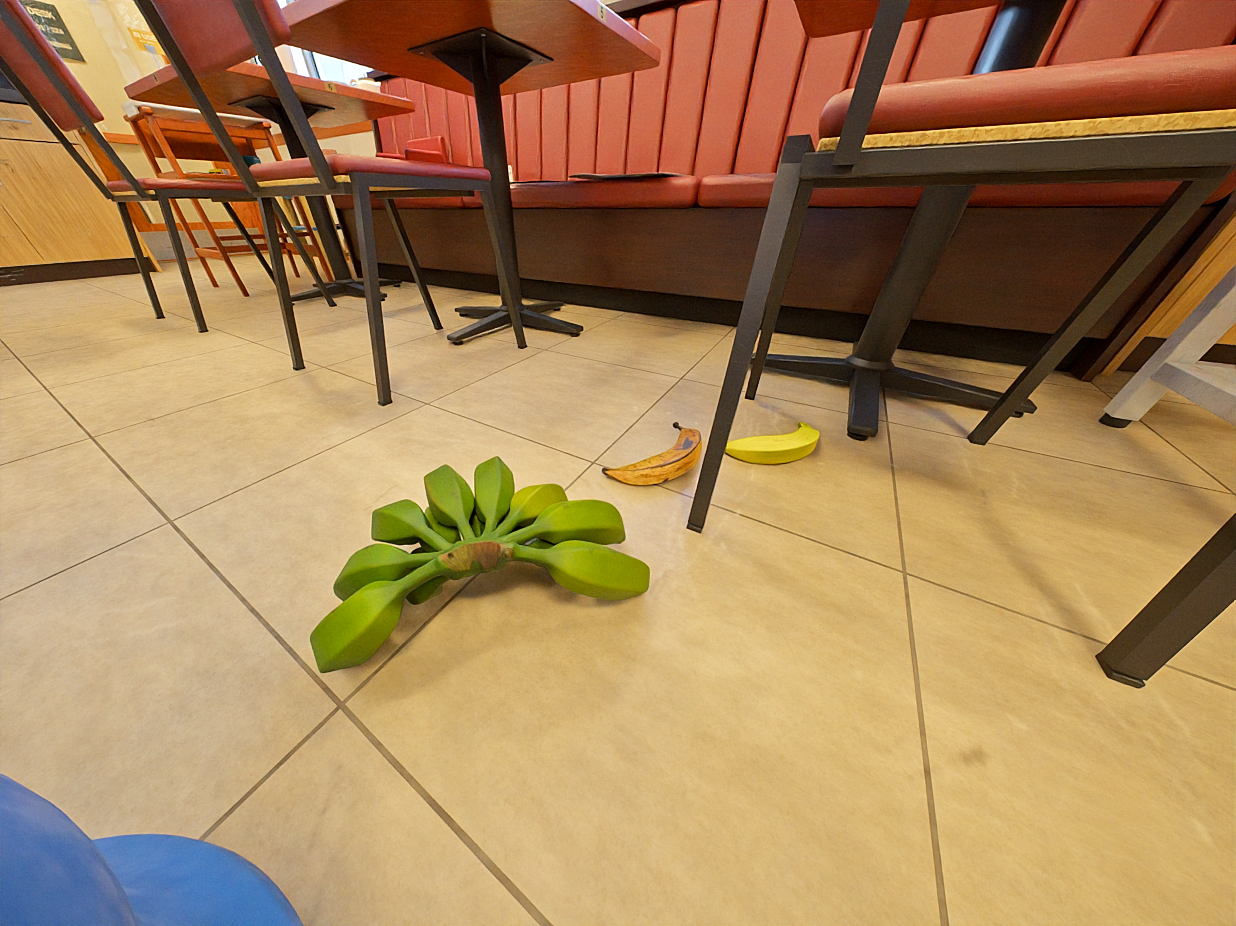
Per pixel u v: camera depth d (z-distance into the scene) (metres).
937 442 0.701
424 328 1.377
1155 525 0.518
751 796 0.283
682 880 0.248
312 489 0.593
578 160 1.664
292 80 1.236
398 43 0.931
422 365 1.056
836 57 1.143
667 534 0.509
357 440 0.718
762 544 0.493
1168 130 0.243
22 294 1.965
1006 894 0.242
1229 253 0.796
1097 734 0.315
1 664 0.368
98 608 0.419
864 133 0.291
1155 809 0.276
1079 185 0.790
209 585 0.443
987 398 0.784
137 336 1.309
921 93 0.283
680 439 0.623
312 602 0.424
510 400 0.862
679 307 1.448
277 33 0.552
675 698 0.339
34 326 1.427
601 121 1.554
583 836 0.265
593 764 0.299
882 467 0.636
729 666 0.363
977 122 0.279
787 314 1.267
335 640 0.290
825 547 0.488
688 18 1.285
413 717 0.328
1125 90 0.242
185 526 0.526
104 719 0.328
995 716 0.326
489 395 0.886
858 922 0.233
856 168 0.315
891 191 0.938
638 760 0.301
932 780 0.290
